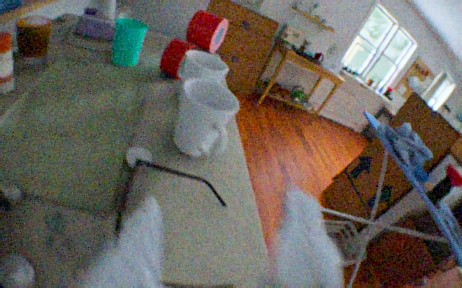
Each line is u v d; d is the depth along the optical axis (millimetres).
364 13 2460
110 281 54
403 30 2667
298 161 2269
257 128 2409
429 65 3058
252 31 2514
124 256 65
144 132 357
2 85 258
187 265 232
